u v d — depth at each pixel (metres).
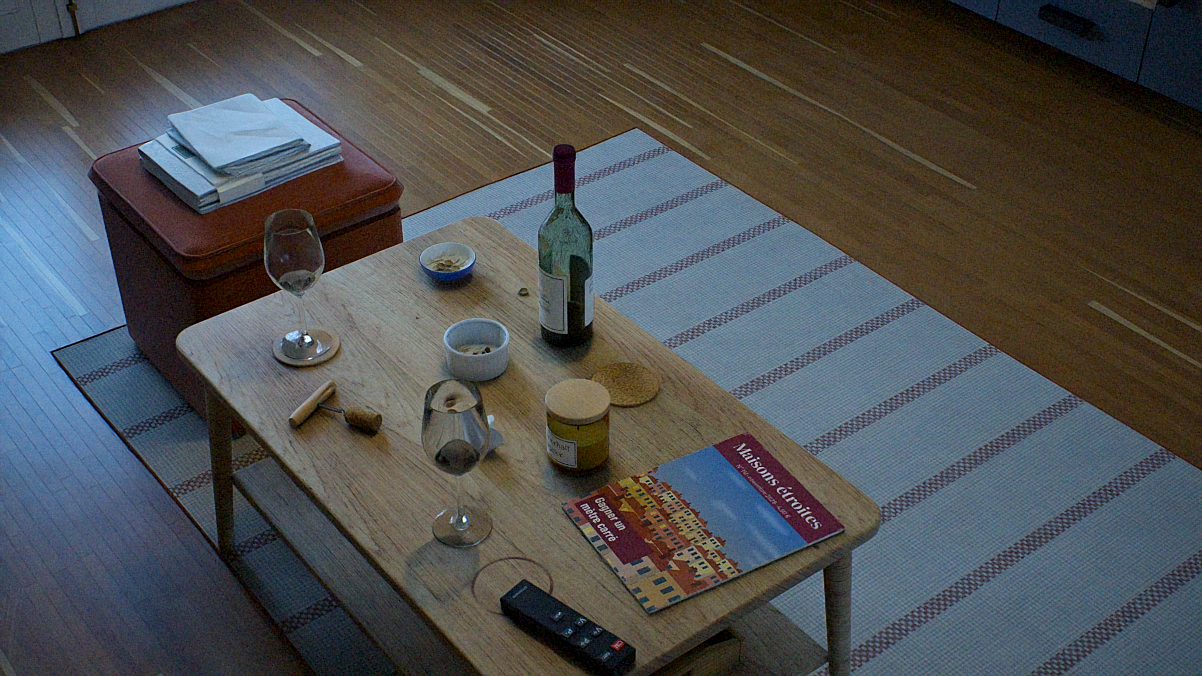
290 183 2.601
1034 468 2.620
